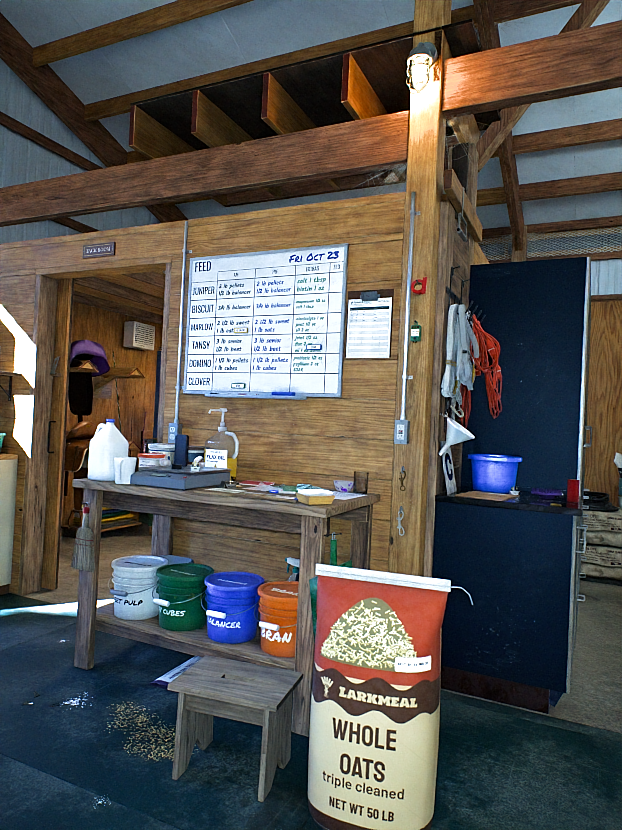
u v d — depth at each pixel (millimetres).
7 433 3793
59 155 5463
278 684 1940
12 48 4885
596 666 2992
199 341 3152
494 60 2576
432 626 1659
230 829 1677
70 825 1664
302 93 3214
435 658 1668
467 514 2618
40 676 2580
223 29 4559
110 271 3545
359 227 2790
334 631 1689
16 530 3726
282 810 1768
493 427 3134
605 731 2339
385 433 2701
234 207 6664
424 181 2661
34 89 5134
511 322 3112
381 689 1631
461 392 3034
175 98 3327
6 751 2007
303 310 2889
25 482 3705
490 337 2913
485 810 1815
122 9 4558
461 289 3014
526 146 4956
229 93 3249
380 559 2692
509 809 1826
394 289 2706
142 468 2614
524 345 3080
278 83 3121
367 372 2749
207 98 3302
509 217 5567
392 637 1632
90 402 5209
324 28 4397
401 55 2847
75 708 2316
